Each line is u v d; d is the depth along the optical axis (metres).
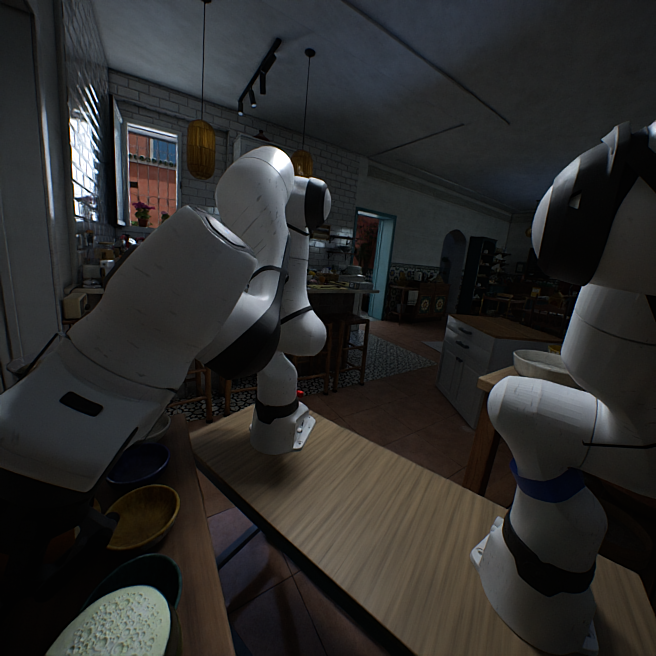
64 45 1.344
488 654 0.371
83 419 0.146
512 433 0.398
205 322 0.199
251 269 0.226
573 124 2.913
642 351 0.256
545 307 3.509
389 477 0.687
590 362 0.297
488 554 0.464
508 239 7.802
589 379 0.303
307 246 0.687
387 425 2.080
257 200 0.392
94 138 2.033
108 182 2.673
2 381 1.127
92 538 0.196
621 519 1.121
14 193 1.027
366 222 6.464
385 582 0.452
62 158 1.417
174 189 7.098
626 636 0.399
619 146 0.168
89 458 0.134
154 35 2.198
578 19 1.699
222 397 2.246
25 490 0.159
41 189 1.066
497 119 2.966
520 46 1.973
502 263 7.591
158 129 3.076
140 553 0.309
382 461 0.742
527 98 2.572
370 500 0.614
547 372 0.900
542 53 2.011
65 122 1.399
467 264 6.877
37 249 1.098
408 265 5.757
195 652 0.235
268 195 0.404
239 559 1.067
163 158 8.703
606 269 0.193
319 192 0.552
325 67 2.448
